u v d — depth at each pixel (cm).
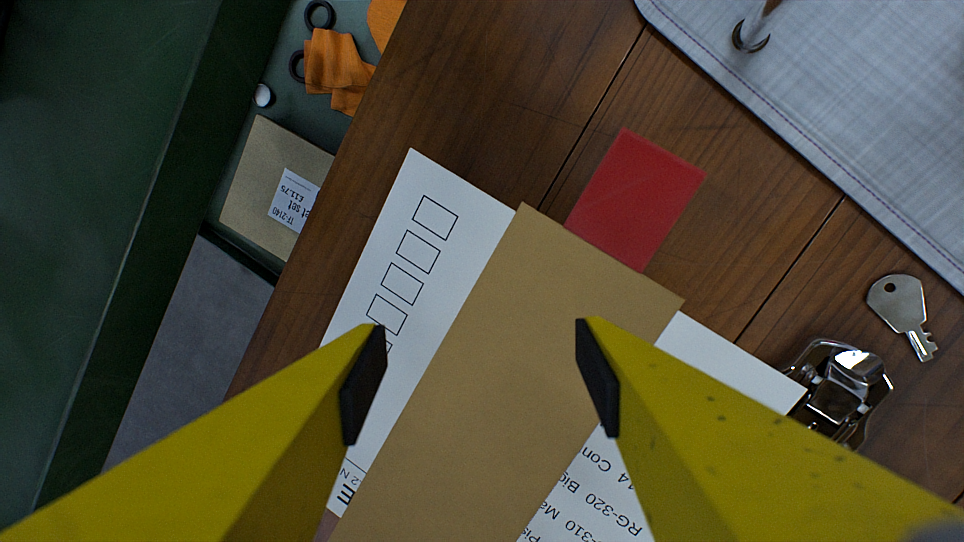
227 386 133.9
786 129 25.8
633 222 14.6
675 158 14.1
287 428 7.1
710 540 5.3
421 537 17.8
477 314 16.2
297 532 6.8
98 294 36.8
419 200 25.4
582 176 29.1
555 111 29.1
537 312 15.7
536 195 29.9
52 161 36.4
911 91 24.2
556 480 16.2
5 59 36.3
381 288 27.1
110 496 5.7
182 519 5.2
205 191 33.5
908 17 23.9
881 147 24.8
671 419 6.9
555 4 28.3
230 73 30.1
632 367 8.8
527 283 15.7
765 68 25.7
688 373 8.4
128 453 146.2
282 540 6.3
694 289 28.3
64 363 38.6
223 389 134.3
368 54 97.2
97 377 34.3
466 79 30.2
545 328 15.7
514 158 30.0
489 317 16.1
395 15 94.6
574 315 15.4
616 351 9.5
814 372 25.9
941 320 25.5
